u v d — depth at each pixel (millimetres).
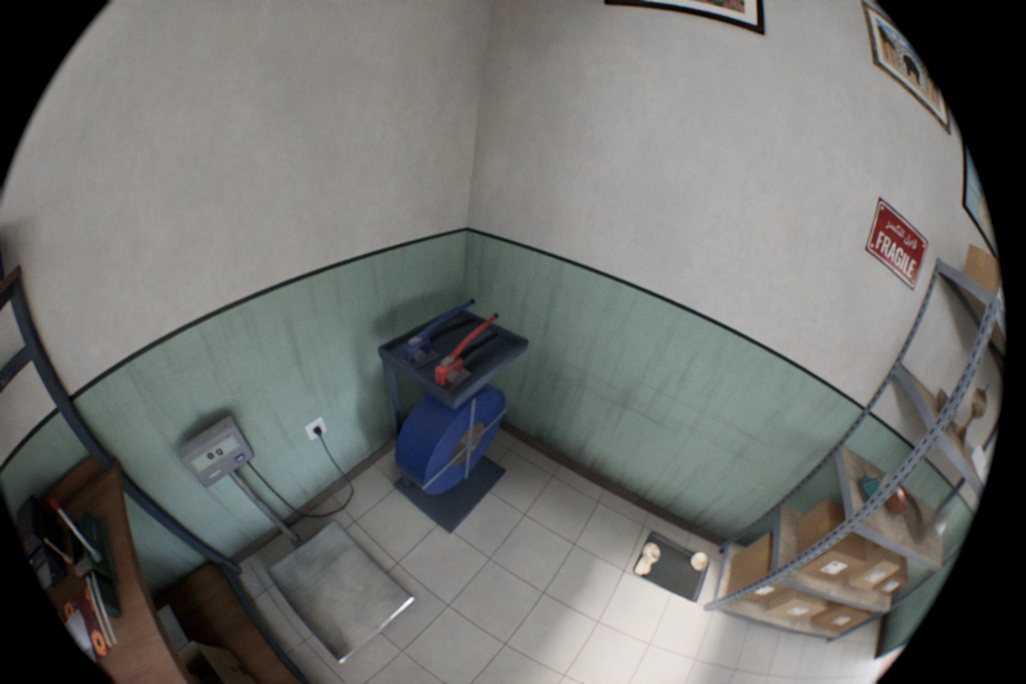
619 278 1088
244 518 901
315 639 741
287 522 1127
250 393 821
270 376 873
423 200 1121
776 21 282
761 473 962
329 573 966
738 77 508
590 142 921
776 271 716
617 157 894
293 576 903
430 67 809
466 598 1045
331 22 468
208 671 306
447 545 1251
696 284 918
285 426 990
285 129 581
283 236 737
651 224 932
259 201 628
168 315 513
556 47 789
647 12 541
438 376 889
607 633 905
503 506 1458
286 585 858
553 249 1202
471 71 947
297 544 1046
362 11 504
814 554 499
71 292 225
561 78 850
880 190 329
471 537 1300
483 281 1488
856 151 344
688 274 923
